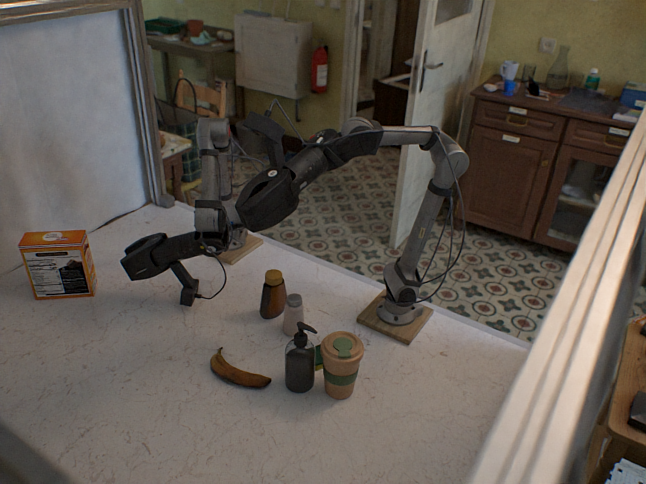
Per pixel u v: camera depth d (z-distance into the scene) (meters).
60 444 1.078
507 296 2.812
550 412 0.314
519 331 2.583
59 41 1.463
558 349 0.371
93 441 1.087
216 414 1.156
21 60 1.394
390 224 3.392
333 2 3.535
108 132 1.692
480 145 2.988
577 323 0.396
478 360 1.326
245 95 4.301
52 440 1.086
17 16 1.310
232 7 3.993
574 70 2.966
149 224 1.804
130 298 1.473
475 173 3.081
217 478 1.030
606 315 0.391
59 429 1.108
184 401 1.182
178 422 1.135
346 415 1.168
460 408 1.197
